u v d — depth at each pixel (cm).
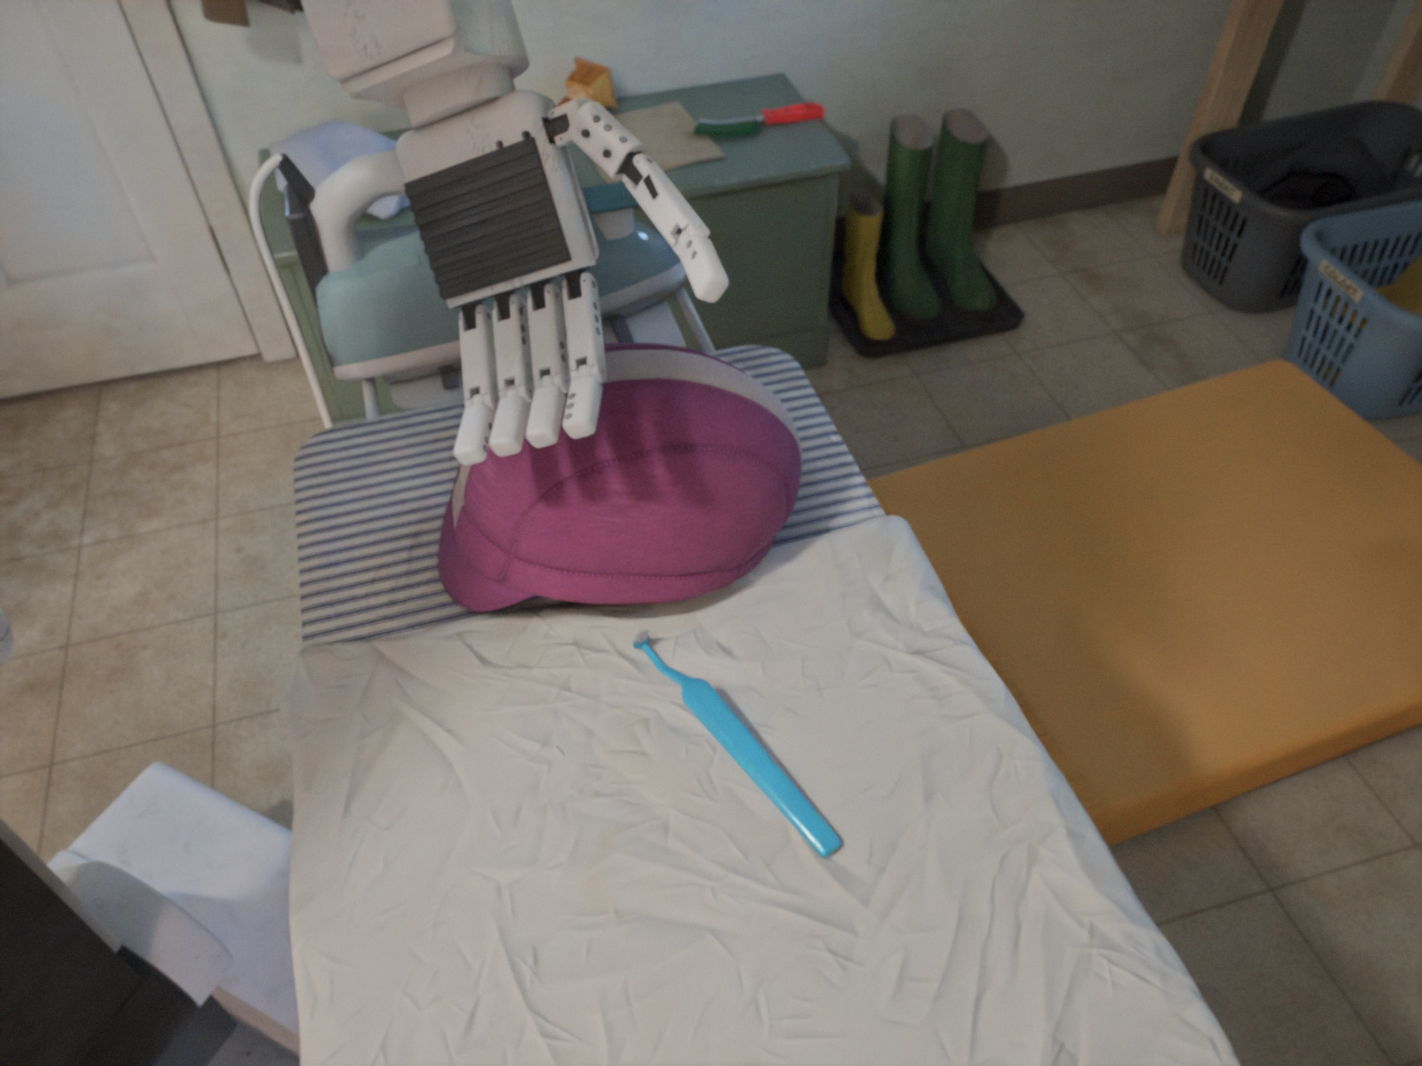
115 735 165.4
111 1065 73.2
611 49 202.5
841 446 75.2
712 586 63.3
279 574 186.9
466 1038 48.6
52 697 170.4
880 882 53.3
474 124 50.4
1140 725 151.8
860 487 72.3
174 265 208.6
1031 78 232.7
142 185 196.6
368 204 76.3
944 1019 49.0
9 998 63.7
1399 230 212.7
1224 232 226.6
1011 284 241.8
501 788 57.1
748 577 66.6
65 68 181.7
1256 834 151.5
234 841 112.1
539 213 50.4
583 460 57.9
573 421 49.2
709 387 60.7
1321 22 244.3
